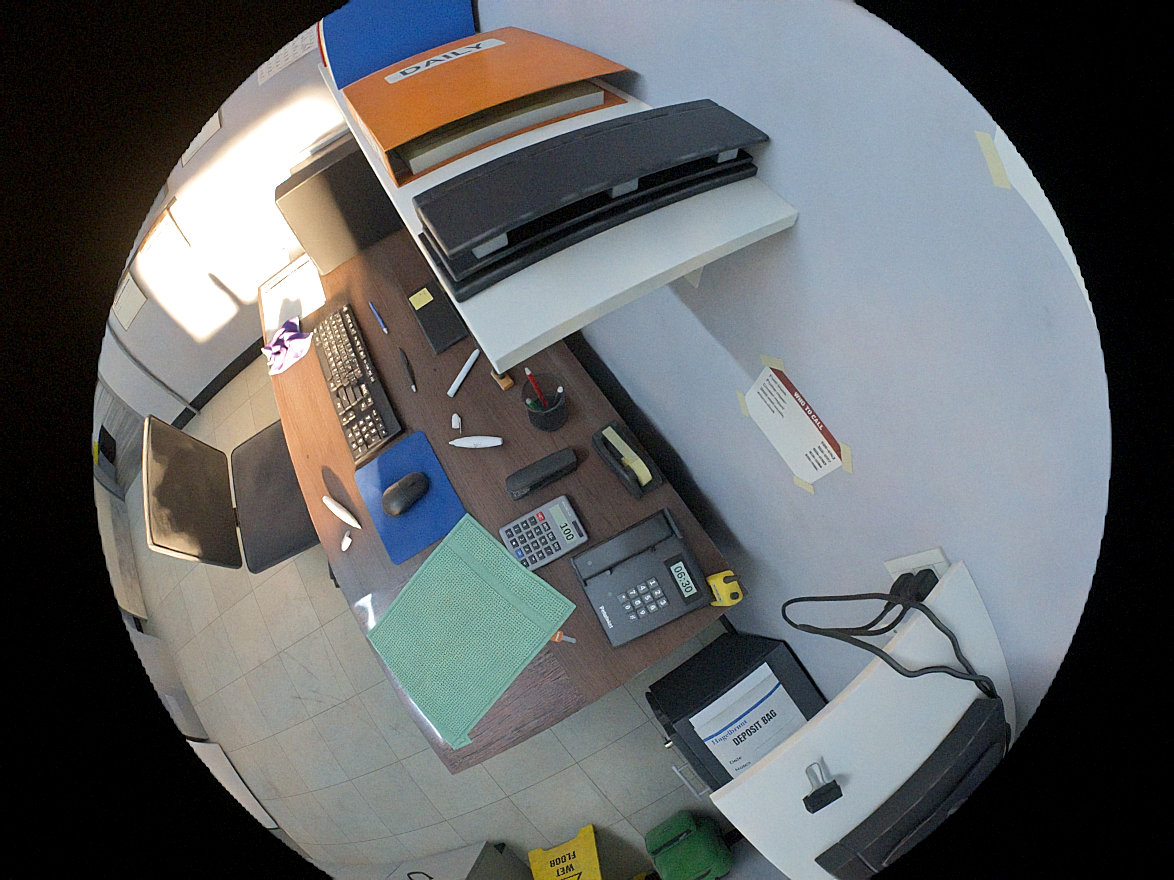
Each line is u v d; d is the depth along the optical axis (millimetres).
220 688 1269
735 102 302
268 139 1013
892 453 392
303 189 810
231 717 1221
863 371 377
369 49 430
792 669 936
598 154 274
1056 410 184
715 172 330
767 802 275
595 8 320
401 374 972
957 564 347
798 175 306
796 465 576
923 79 135
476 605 802
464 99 326
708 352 627
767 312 461
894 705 300
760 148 320
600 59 359
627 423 1186
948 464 324
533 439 920
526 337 282
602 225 306
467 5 445
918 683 305
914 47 107
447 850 1122
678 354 713
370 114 331
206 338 1507
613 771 1290
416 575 818
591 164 270
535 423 929
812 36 184
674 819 1148
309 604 1464
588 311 292
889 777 270
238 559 1042
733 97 299
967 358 256
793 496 627
